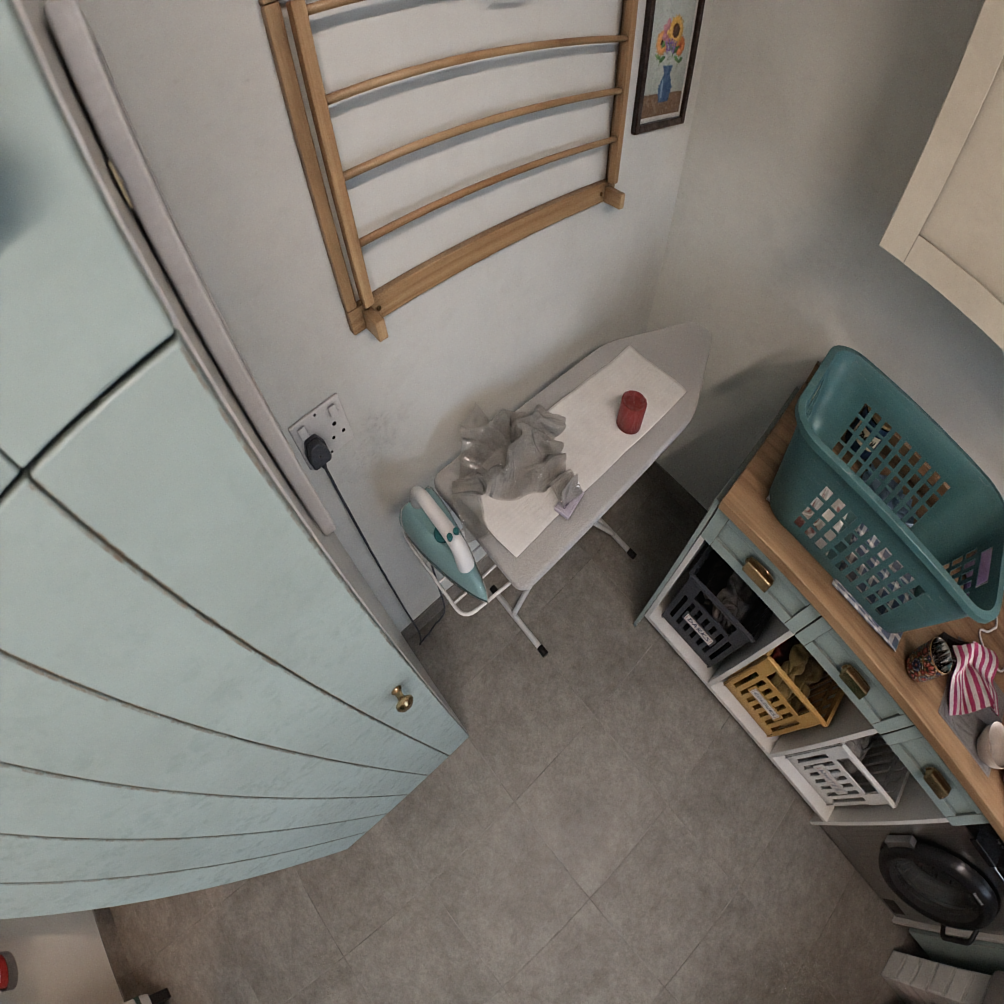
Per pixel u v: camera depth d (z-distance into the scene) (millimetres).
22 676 170
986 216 390
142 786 314
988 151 336
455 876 1331
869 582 810
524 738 1552
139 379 158
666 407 1104
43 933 820
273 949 1185
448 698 1634
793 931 1116
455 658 1706
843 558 773
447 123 594
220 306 535
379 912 1271
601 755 1506
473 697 1632
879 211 711
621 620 1744
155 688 268
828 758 1105
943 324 702
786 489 836
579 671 1659
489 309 952
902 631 717
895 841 886
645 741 1516
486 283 894
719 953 1127
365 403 866
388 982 1152
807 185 828
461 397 1079
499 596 1794
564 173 830
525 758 1518
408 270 738
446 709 971
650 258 1296
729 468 1612
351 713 573
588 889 1288
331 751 609
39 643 173
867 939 1034
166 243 180
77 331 125
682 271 1318
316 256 599
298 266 588
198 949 1153
